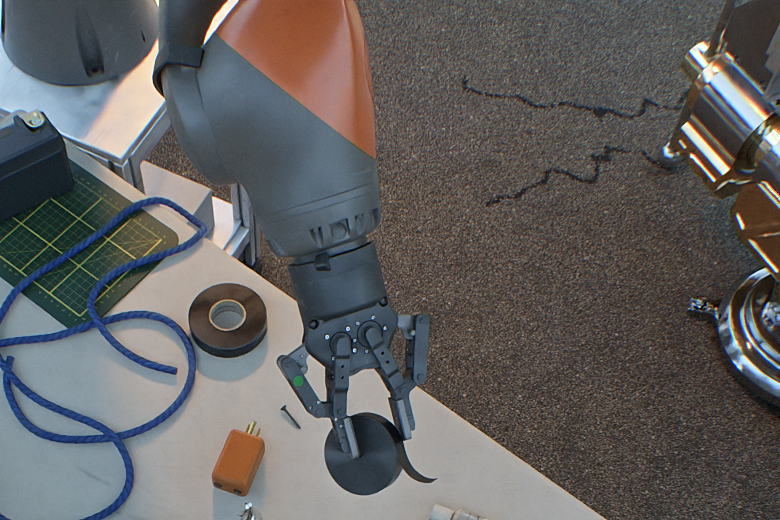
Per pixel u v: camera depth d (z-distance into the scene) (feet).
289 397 3.431
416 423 3.378
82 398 3.446
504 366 6.299
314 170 2.340
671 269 6.591
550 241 6.708
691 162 6.260
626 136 7.088
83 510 3.265
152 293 3.628
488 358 6.326
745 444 6.032
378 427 2.709
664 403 6.163
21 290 3.635
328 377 2.696
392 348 6.373
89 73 4.488
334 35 2.240
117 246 3.711
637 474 5.961
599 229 6.743
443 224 6.787
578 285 6.551
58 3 4.218
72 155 3.917
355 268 2.477
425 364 2.668
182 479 3.306
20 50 4.473
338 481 2.819
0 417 3.420
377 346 2.606
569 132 7.115
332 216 2.388
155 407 3.425
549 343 6.365
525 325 6.427
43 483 3.310
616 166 6.973
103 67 4.508
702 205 6.812
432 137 7.121
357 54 2.290
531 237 6.726
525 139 7.095
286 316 3.574
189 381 3.430
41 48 4.399
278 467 3.318
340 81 2.276
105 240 3.724
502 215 6.810
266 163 2.355
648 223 6.756
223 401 3.430
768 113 5.709
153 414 3.413
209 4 2.486
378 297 2.532
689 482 5.932
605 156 7.014
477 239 6.728
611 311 6.459
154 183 5.931
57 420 3.411
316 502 3.261
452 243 6.717
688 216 6.775
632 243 6.688
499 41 7.512
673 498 5.890
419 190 6.917
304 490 3.280
